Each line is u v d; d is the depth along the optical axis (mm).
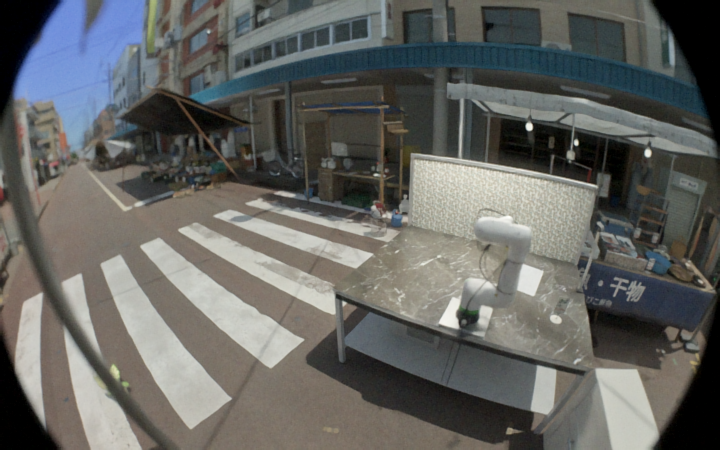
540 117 3309
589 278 2110
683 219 2608
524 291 1733
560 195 1933
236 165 9696
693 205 2405
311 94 9915
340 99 9439
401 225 4882
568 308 1489
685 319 1386
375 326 2319
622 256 1862
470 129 4972
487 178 2279
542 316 1468
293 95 10403
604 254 2020
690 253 1635
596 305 2100
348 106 4675
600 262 2008
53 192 11337
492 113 4084
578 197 1838
